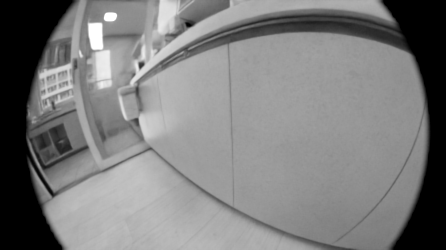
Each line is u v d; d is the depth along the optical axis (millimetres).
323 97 169
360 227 139
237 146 341
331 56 132
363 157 138
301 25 147
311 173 227
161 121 647
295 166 249
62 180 451
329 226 214
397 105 66
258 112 266
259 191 349
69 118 878
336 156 180
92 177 679
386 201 89
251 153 319
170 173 897
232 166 386
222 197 508
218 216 553
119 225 383
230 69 269
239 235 441
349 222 168
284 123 236
